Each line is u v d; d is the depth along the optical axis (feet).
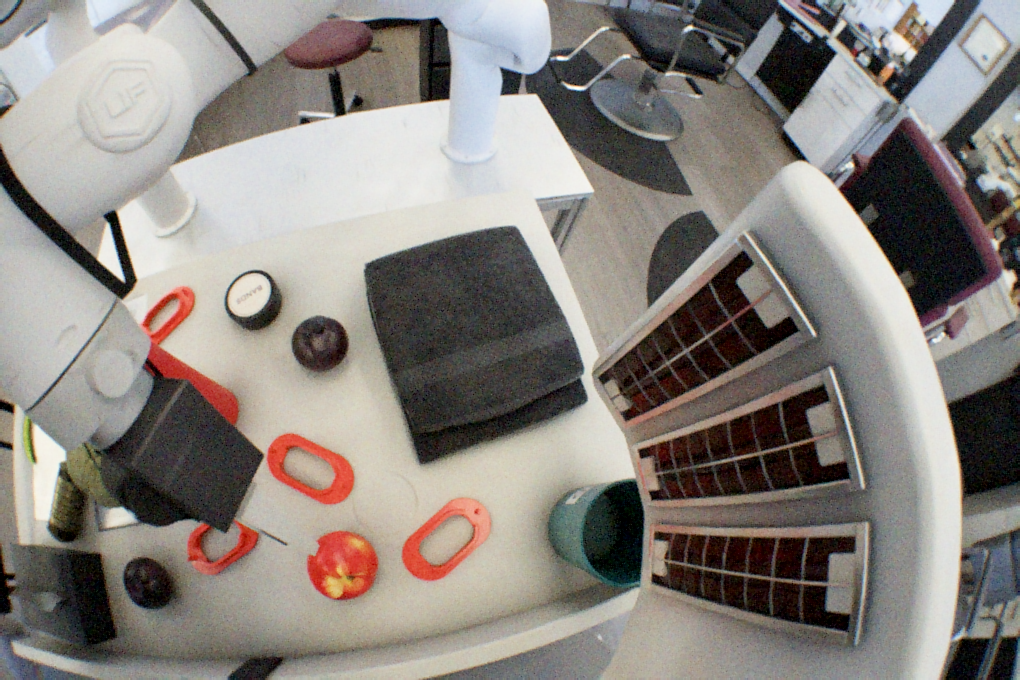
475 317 1.362
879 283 0.279
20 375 0.266
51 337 0.298
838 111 5.250
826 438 0.337
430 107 2.765
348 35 3.679
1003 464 2.982
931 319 1.937
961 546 3.309
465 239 1.473
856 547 0.269
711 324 0.493
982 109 2.388
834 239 0.298
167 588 0.889
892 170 1.935
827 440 0.336
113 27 3.201
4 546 2.219
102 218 0.486
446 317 1.350
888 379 0.265
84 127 0.262
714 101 7.126
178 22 0.486
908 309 0.277
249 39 0.586
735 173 6.123
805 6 4.815
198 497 0.474
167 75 0.328
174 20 0.479
